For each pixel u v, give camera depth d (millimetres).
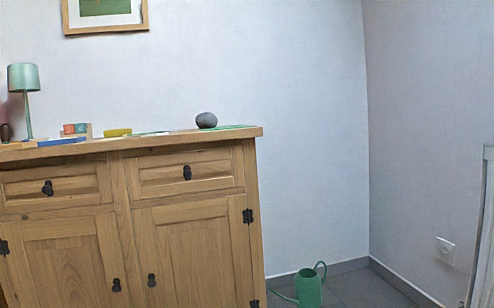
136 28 1088
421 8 966
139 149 814
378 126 1301
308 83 1285
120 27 1074
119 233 826
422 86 1021
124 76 1114
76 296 818
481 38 758
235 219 900
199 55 1169
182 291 889
